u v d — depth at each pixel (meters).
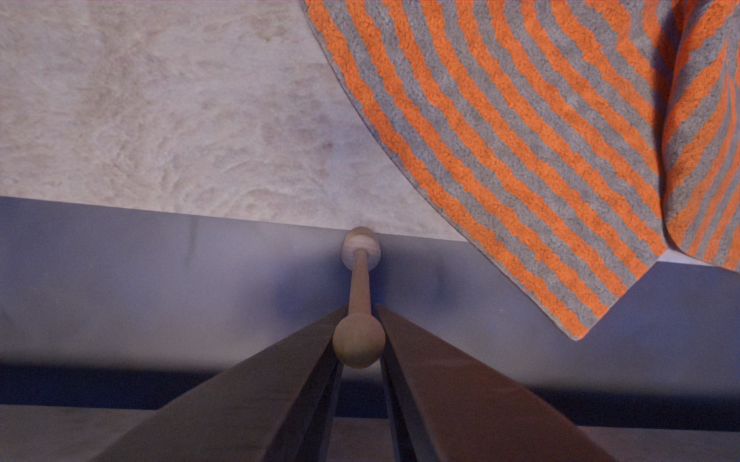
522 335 0.182
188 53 0.157
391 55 0.158
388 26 0.153
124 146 0.156
